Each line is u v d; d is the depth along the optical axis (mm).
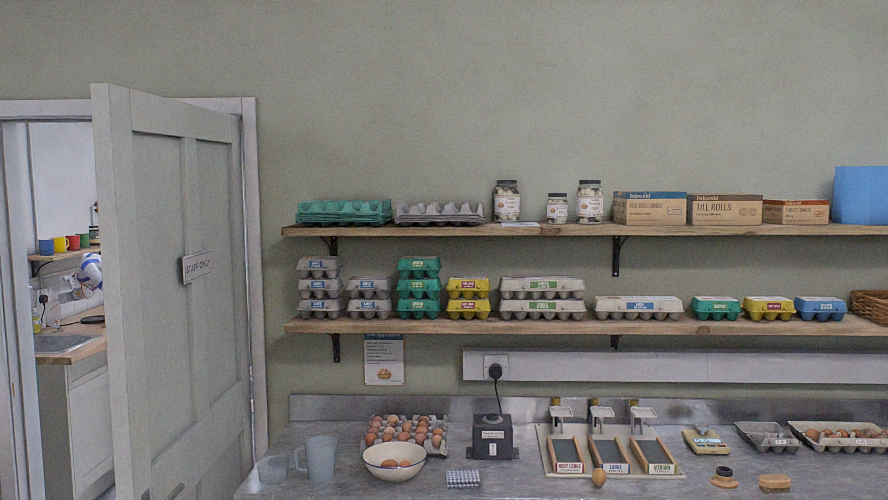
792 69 2401
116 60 2515
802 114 2417
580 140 2465
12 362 2685
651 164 2462
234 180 2445
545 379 2494
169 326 1929
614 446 2273
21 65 2534
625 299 2346
